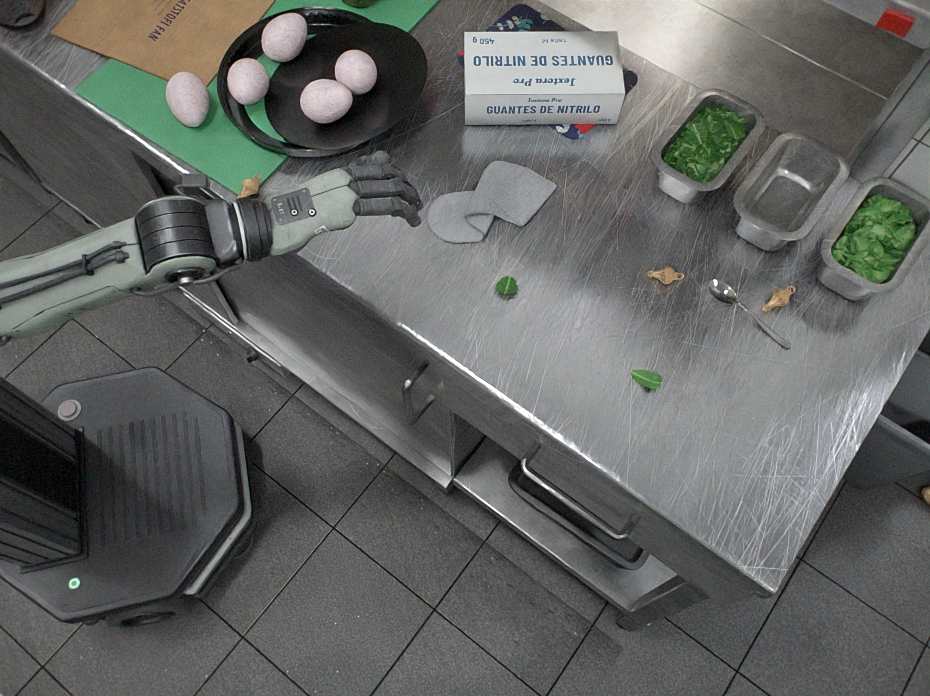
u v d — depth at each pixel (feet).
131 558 5.084
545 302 3.462
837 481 3.142
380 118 3.667
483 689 5.546
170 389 5.564
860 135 3.852
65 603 4.967
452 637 5.685
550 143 3.820
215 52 4.005
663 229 3.623
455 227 3.609
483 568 5.885
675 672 5.603
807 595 5.829
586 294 3.480
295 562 5.892
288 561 5.895
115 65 3.977
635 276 3.520
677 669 5.612
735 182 3.733
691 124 3.658
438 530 5.998
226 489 5.273
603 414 3.249
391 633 5.693
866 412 3.263
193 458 5.359
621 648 5.665
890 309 3.461
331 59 3.923
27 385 6.457
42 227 7.079
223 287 5.573
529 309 3.447
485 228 3.566
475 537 5.973
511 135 3.838
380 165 2.727
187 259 2.458
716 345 3.383
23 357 6.558
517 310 3.444
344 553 5.922
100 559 5.081
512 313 3.438
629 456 3.176
